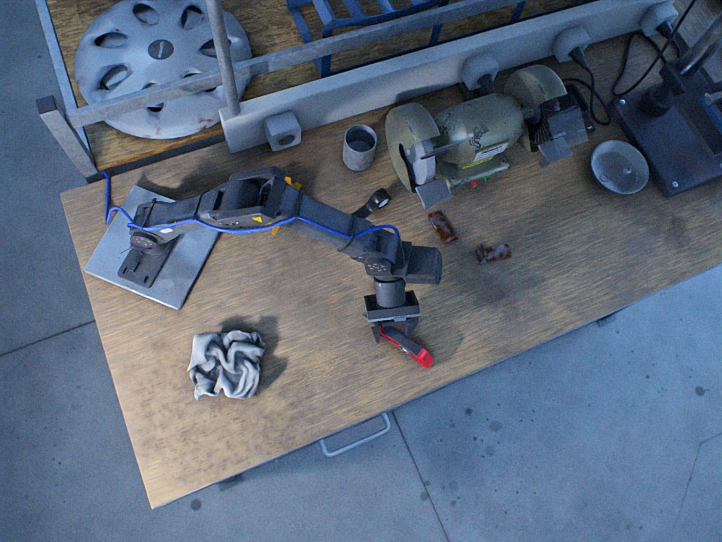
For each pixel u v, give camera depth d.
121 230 1.251
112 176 1.307
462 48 1.353
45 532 1.845
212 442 1.136
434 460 2.033
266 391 1.179
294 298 1.249
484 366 1.238
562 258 1.339
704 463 2.113
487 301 1.287
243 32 1.426
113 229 1.250
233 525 1.905
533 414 2.118
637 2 1.461
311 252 1.288
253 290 1.247
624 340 2.247
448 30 1.533
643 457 2.101
